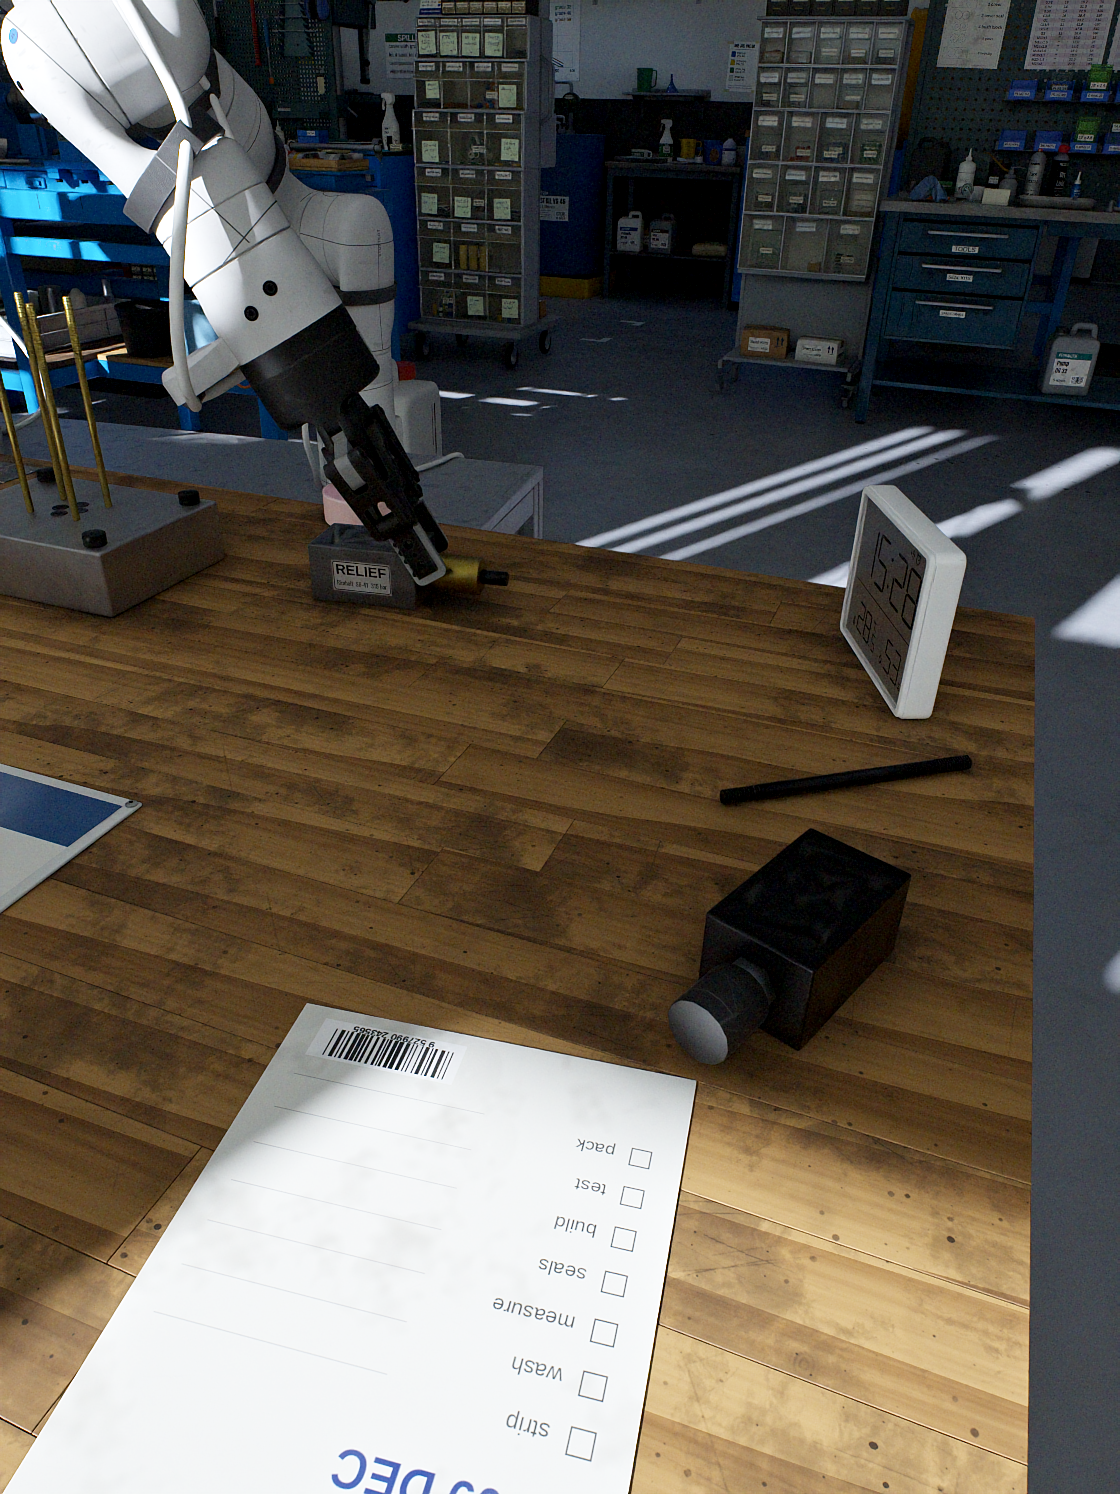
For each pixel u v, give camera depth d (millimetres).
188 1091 358
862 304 5003
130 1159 335
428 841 485
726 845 488
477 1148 341
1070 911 1792
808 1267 308
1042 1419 1081
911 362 4972
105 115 553
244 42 5569
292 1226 315
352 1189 327
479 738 566
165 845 478
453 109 5107
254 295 593
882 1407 275
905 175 4736
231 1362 280
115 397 4796
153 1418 268
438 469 1378
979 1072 374
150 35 533
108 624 680
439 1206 322
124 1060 369
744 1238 316
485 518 1215
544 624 695
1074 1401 1097
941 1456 265
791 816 510
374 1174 332
